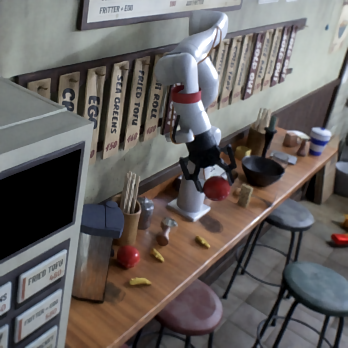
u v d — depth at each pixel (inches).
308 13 97.02
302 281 76.96
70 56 48.29
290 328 98.60
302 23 94.33
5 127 27.03
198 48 49.45
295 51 98.92
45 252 29.71
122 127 59.85
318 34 106.61
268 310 102.62
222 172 76.63
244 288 108.16
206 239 63.56
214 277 108.02
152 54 58.10
